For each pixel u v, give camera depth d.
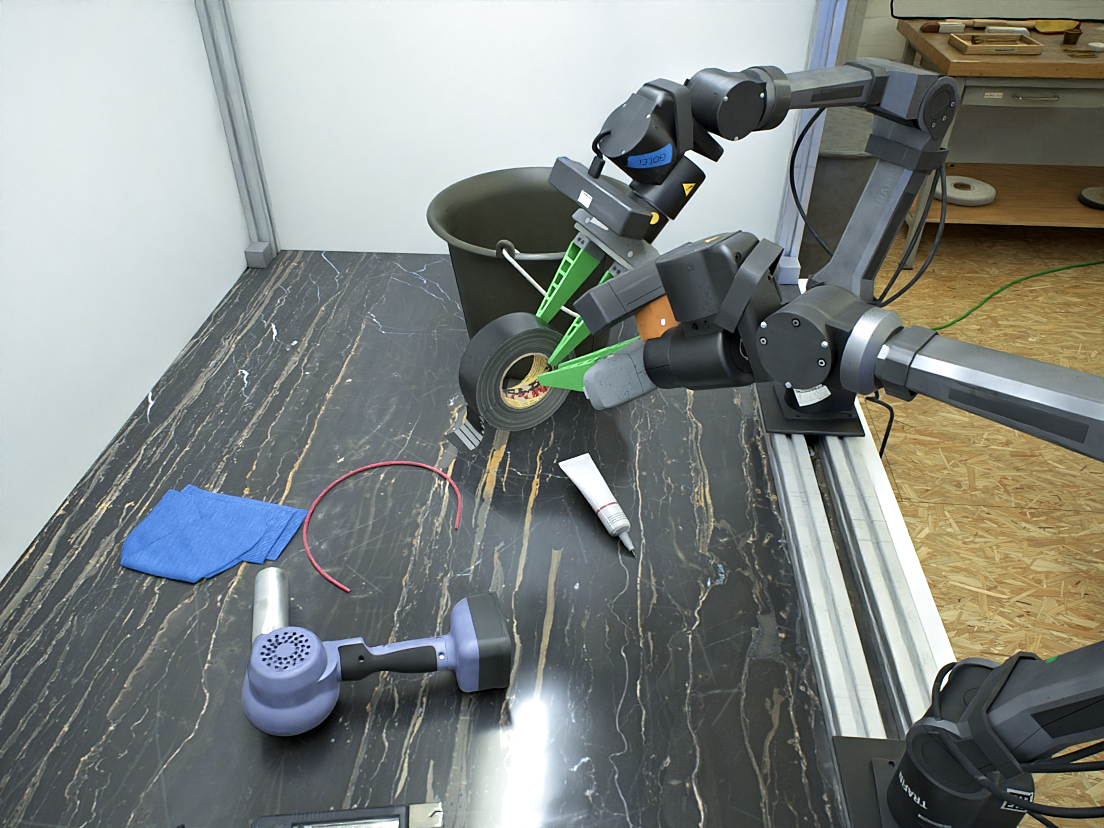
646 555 0.973
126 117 1.158
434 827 0.703
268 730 0.752
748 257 0.561
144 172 1.209
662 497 1.052
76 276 1.063
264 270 1.562
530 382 0.875
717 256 0.566
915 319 2.981
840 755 0.721
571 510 1.035
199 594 0.933
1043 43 2.967
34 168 0.976
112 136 1.127
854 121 2.507
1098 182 3.426
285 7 1.362
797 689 0.827
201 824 0.724
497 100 1.423
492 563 0.966
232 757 0.775
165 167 1.266
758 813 0.727
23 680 0.844
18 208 0.953
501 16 1.342
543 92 1.408
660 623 0.894
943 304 3.065
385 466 1.106
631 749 0.777
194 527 1.000
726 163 1.454
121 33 1.137
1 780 0.758
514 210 1.340
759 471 1.090
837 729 0.756
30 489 0.993
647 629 0.888
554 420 1.182
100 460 1.122
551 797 0.741
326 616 0.906
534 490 1.065
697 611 0.906
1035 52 2.840
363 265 1.574
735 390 1.236
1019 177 3.476
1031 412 0.454
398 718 0.806
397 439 1.152
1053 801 1.565
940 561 2.054
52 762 0.772
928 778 0.606
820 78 0.814
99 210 1.106
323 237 1.608
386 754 0.776
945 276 3.239
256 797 0.743
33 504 1.000
